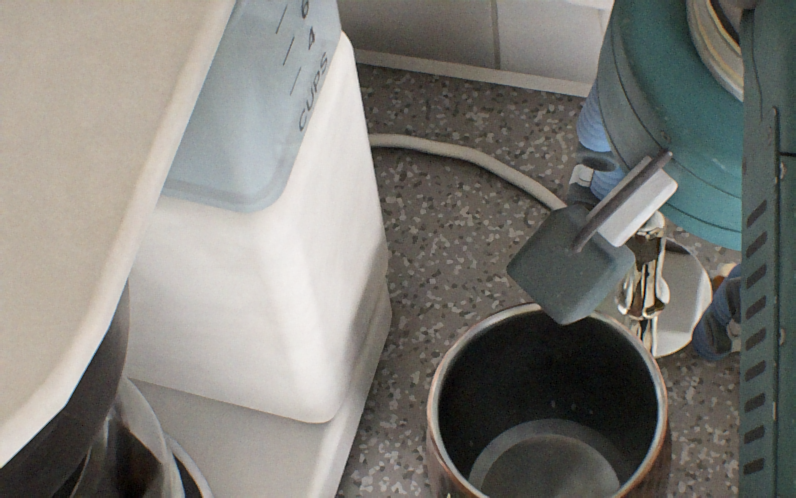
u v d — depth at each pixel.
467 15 0.893
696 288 0.868
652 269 0.832
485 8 0.885
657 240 0.812
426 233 0.900
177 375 0.805
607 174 0.692
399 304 0.885
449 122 0.924
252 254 0.685
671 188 0.575
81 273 0.527
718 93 0.551
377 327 0.843
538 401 0.842
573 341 0.805
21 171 0.542
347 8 0.909
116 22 0.561
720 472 0.840
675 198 0.584
